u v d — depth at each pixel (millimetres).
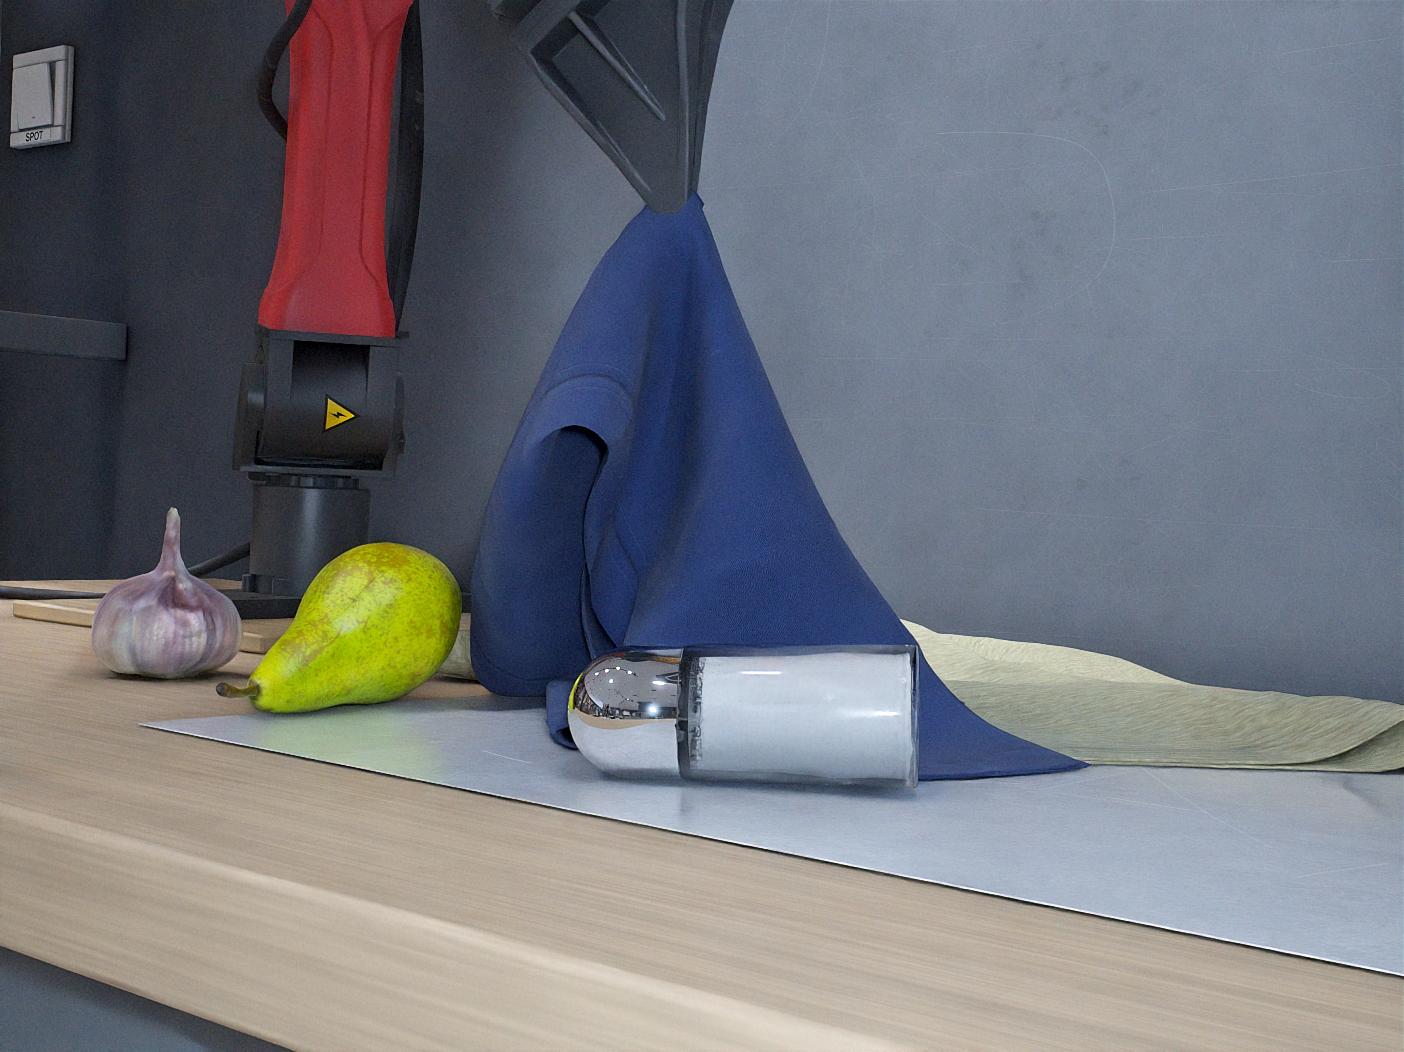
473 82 1292
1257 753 634
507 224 1269
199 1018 472
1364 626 895
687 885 403
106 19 1577
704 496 634
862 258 1083
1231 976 346
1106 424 983
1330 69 909
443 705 689
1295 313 919
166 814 458
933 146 1053
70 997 509
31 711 632
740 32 1142
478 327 1286
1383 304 891
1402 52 887
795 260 1114
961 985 331
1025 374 1014
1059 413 1000
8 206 1672
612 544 666
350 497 992
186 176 1502
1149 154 969
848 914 382
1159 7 967
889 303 1071
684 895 393
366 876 398
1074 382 995
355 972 373
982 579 1029
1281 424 922
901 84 1067
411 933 363
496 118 1277
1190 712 670
